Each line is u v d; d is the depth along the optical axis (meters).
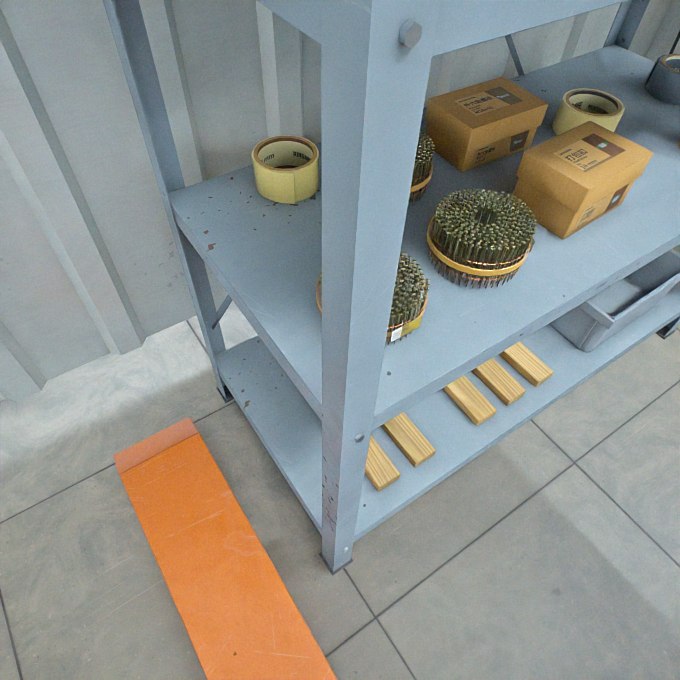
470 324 0.566
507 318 0.573
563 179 0.614
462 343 0.548
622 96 0.912
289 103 0.846
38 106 0.651
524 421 0.944
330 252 0.319
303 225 0.663
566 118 0.794
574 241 0.659
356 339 0.361
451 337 0.553
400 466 0.865
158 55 0.682
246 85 0.801
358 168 0.250
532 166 0.641
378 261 0.311
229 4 0.706
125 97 0.711
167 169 0.676
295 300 0.580
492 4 0.229
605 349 1.037
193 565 0.786
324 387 0.452
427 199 0.706
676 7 1.308
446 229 0.568
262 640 0.726
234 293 0.598
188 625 0.735
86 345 0.972
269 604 0.755
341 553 0.804
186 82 0.741
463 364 0.536
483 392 0.963
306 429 0.904
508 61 1.102
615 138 0.667
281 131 0.874
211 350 0.935
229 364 0.986
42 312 0.868
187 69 0.733
